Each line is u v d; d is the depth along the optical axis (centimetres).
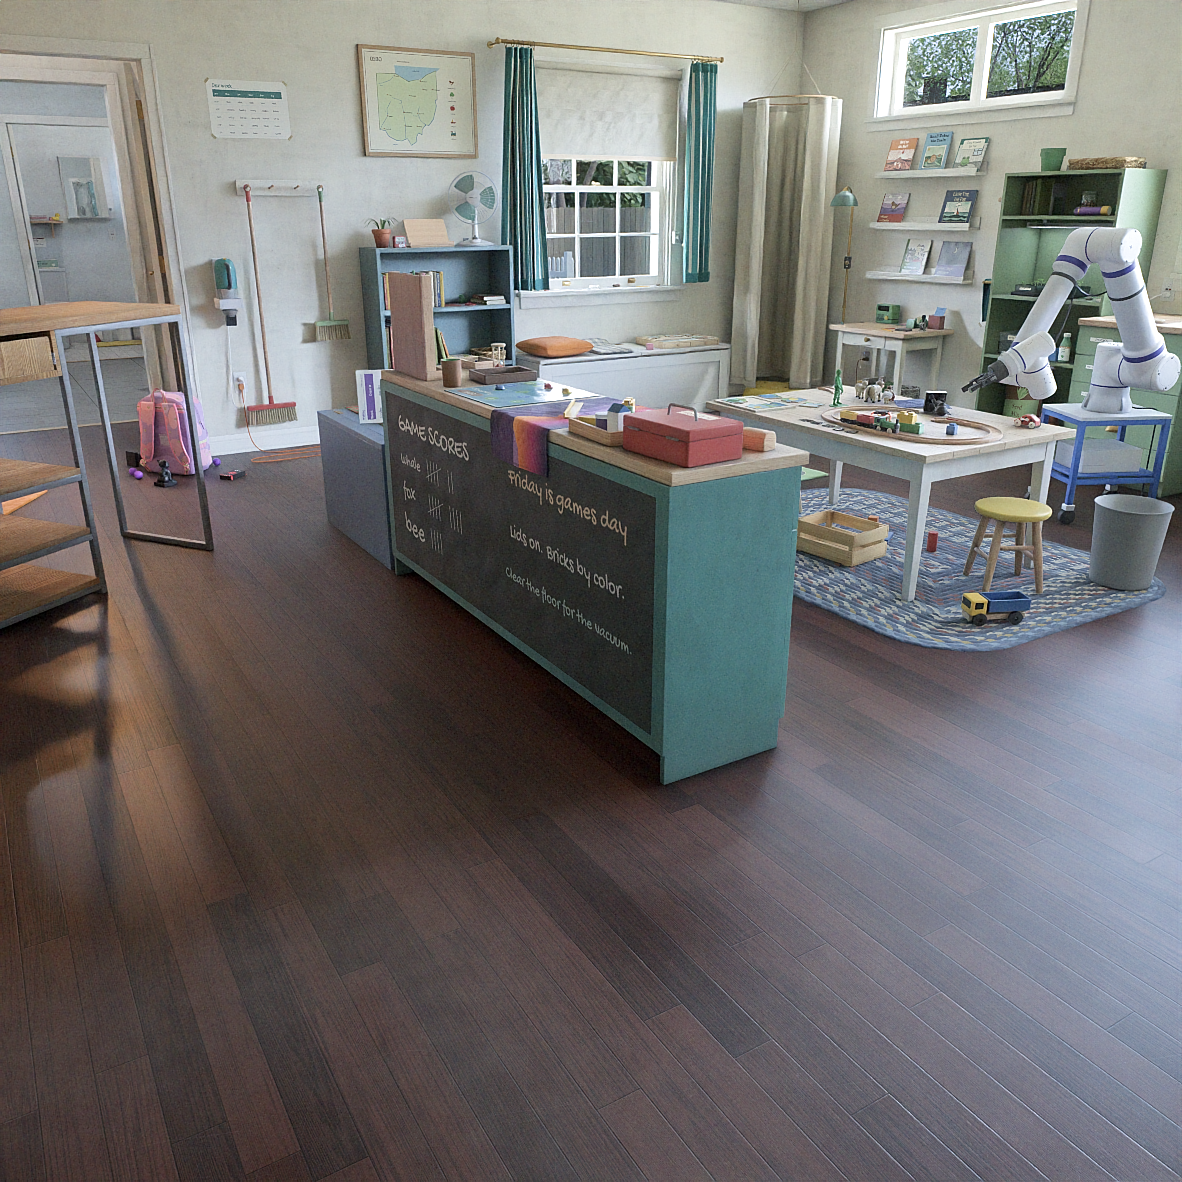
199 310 558.4
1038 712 281.9
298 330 589.1
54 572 375.8
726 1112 157.4
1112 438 503.7
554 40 616.1
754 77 696.3
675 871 214.8
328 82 557.7
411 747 265.0
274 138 551.9
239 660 316.8
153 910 203.5
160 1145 152.3
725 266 730.7
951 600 361.3
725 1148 151.4
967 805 238.1
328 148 567.9
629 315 701.4
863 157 680.7
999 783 247.2
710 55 673.8
